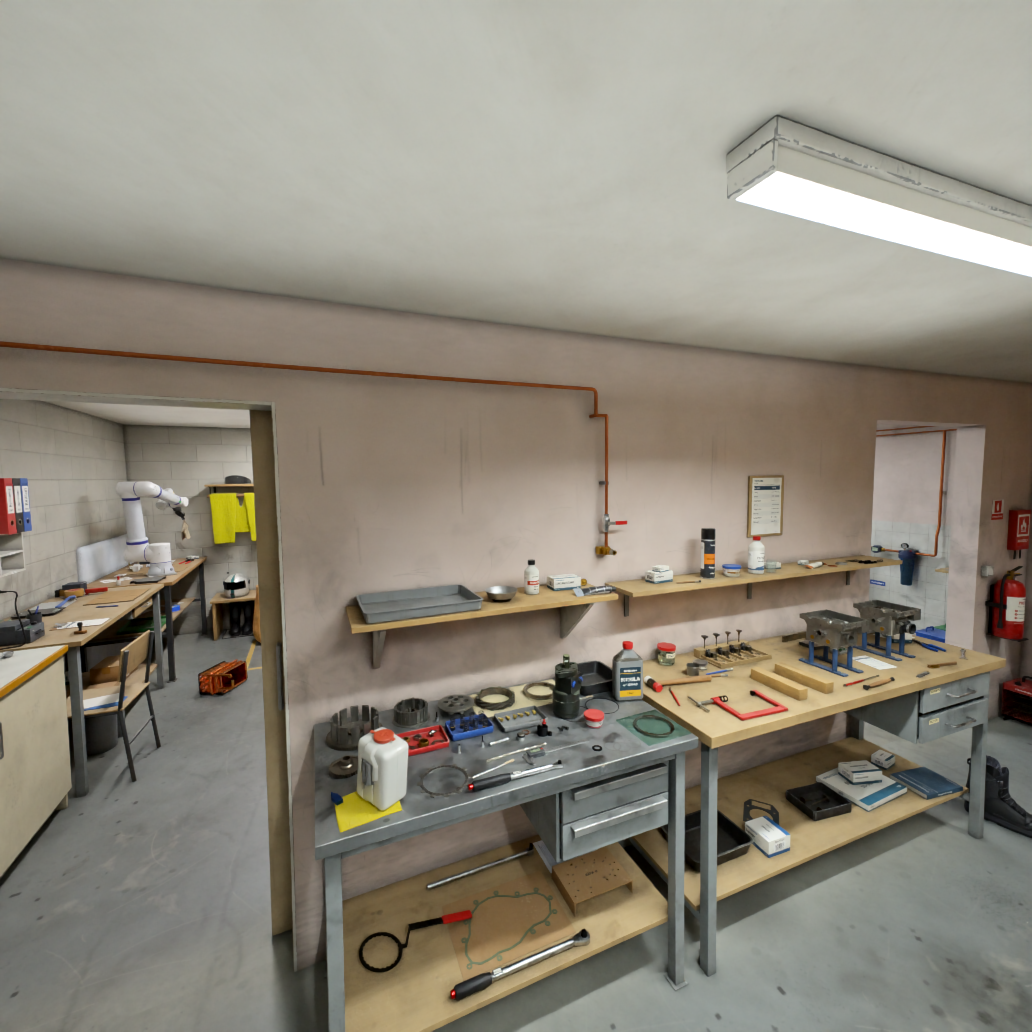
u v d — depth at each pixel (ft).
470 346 6.189
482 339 6.245
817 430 8.784
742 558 8.278
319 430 5.563
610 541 7.214
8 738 7.180
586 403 6.902
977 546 11.020
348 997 4.880
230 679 14.073
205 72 2.443
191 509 18.365
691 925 6.374
